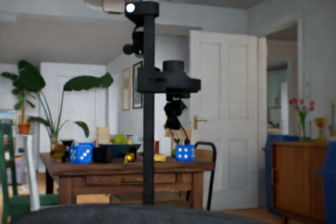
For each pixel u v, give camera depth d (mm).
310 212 3472
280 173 3912
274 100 9909
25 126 9111
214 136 4915
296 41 7047
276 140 4677
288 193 3793
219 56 4987
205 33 4917
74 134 9328
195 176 2405
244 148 5072
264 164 5190
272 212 4774
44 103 9161
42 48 7551
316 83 4116
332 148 2339
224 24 5276
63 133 9259
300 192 3633
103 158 2278
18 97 9314
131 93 7381
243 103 5088
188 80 1683
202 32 4903
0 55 8381
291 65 7052
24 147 2365
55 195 3059
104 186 2270
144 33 1708
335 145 2319
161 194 3119
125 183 2282
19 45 7309
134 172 2255
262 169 5179
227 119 4984
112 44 7172
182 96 2104
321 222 3345
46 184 3180
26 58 8620
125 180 2240
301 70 4307
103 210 643
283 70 9538
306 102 4254
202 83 4899
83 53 8054
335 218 2303
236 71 5067
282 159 3886
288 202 3791
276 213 4687
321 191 3351
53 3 4670
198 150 2827
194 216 591
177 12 5097
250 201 5059
